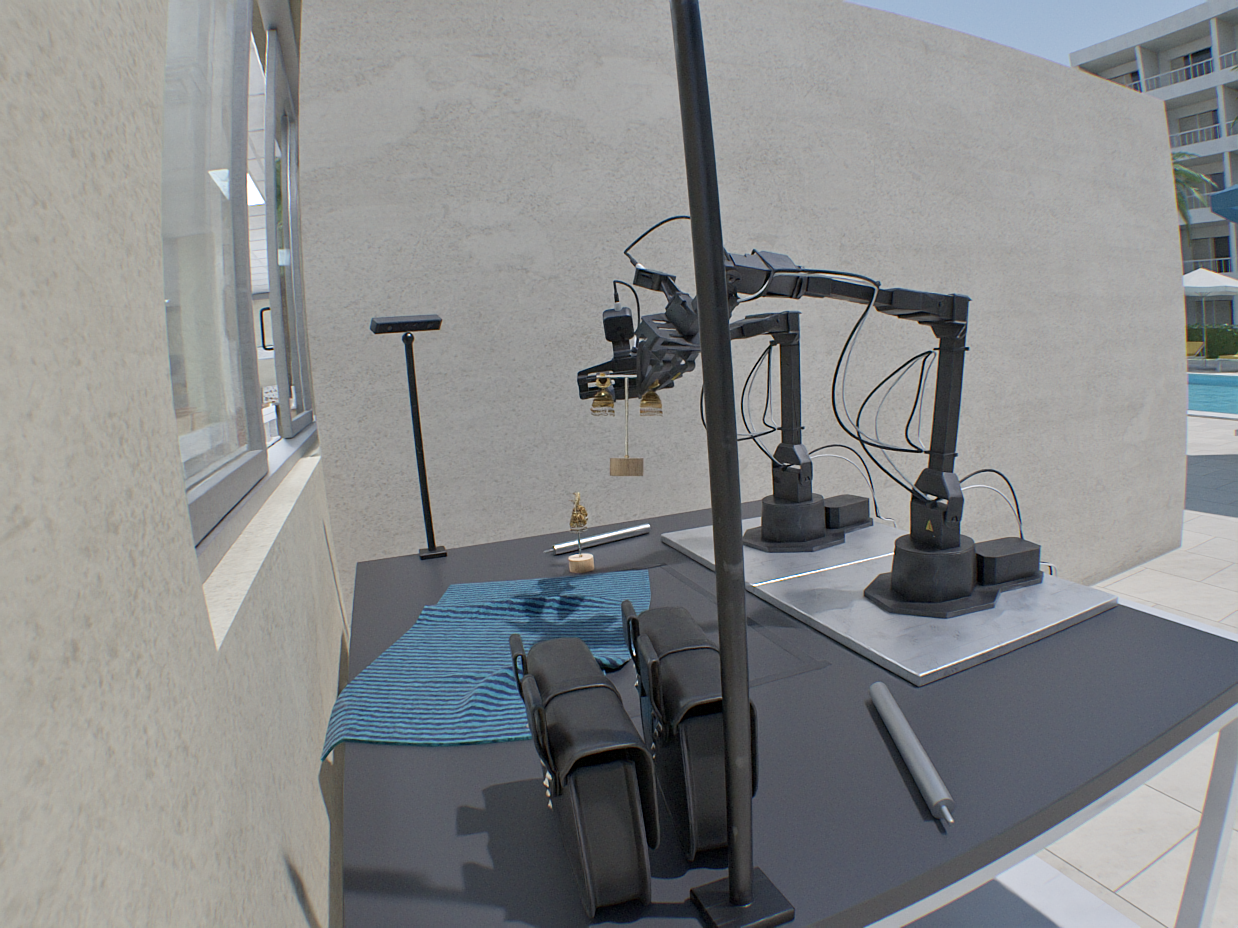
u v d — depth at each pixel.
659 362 1.044
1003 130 2.398
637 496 2.041
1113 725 0.645
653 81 1.913
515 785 0.688
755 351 2.119
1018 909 0.951
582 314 1.926
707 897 0.492
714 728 0.535
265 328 11.158
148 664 0.325
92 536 0.278
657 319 0.965
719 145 2.005
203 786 0.368
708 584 1.272
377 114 1.669
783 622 1.065
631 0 1.857
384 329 1.477
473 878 0.543
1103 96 2.618
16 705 0.185
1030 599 0.986
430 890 0.526
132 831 0.251
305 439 1.930
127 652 0.298
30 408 0.226
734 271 0.913
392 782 0.695
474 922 0.488
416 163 1.723
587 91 1.852
